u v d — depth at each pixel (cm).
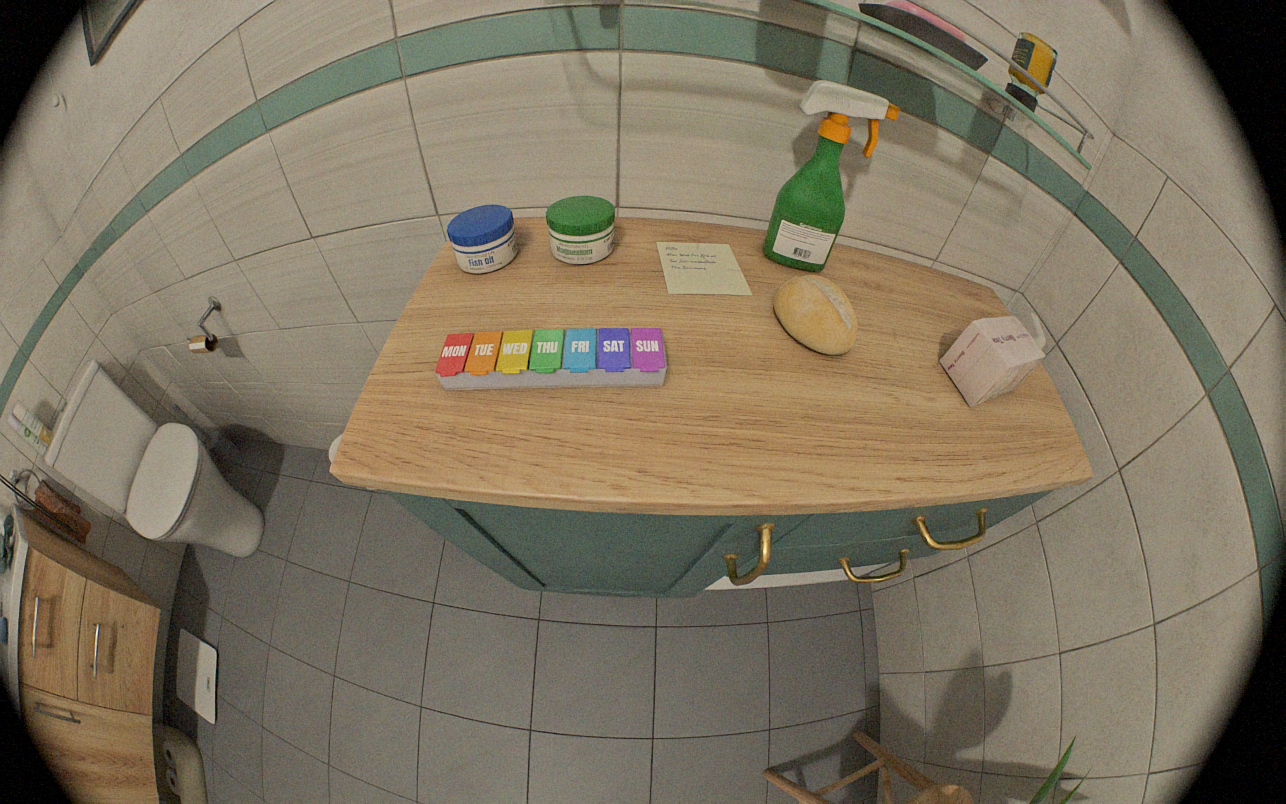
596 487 25.8
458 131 35.5
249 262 46.5
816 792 49.0
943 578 64.0
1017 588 42.0
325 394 83.2
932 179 34.8
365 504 103.2
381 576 91.3
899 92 26.7
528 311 35.4
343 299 57.1
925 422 29.5
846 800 56.5
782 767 65.6
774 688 78.7
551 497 25.4
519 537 44.5
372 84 28.1
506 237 37.2
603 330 30.5
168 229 34.0
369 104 30.2
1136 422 21.2
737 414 29.4
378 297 57.3
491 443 27.4
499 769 65.1
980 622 49.0
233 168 30.8
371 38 23.0
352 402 85.8
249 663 66.4
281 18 15.7
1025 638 36.0
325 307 58.3
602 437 28.0
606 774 66.4
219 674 60.0
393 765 60.7
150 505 48.4
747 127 34.9
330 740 60.4
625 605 92.1
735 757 68.4
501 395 29.9
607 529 39.2
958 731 42.2
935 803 27.3
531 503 26.6
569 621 89.2
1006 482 25.7
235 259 45.1
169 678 49.1
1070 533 32.6
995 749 30.3
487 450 27.1
